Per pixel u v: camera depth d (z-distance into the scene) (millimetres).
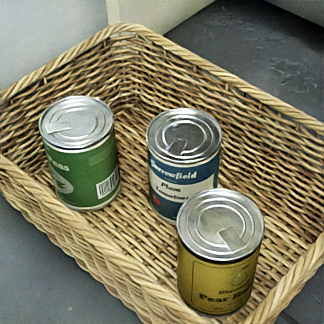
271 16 888
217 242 475
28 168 659
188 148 548
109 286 543
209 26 873
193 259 476
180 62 635
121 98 726
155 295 427
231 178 656
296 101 754
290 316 550
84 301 564
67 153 555
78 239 498
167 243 600
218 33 860
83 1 781
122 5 752
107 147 573
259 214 491
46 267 591
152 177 580
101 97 694
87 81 666
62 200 629
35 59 770
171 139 557
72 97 596
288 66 804
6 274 586
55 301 564
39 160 692
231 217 492
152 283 431
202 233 481
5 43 716
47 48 776
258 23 876
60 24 771
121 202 637
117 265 467
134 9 775
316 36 850
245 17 887
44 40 764
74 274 585
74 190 600
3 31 704
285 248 595
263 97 572
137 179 662
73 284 577
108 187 614
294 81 782
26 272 587
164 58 651
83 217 625
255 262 495
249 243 474
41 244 610
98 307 559
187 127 568
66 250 578
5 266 593
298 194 610
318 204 602
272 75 791
